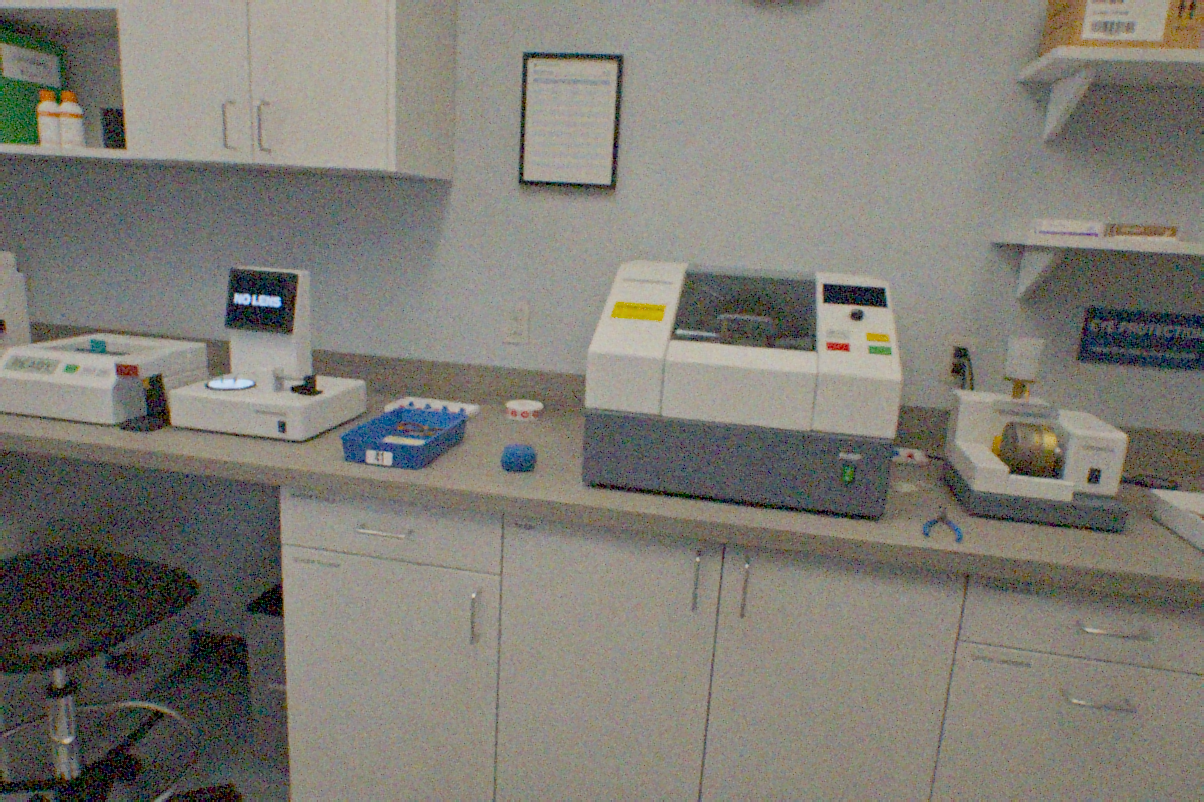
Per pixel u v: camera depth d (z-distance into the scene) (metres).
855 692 1.363
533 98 1.867
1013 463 1.424
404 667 1.529
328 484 1.453
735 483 1.388
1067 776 1.322
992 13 1.665
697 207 1.861
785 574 1.344
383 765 1.586
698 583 1.378
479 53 1.884
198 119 1.708
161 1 1.670
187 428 1.664
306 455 1.538
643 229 1.895
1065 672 1.287
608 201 1.897
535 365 2.016
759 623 1.371
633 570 1.396
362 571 1.503
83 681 2.011
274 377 1.668
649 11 1.793
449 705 1.527
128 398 1.671
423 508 1.451
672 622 1.402
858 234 1.805
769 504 1.420
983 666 1.311
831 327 1.419
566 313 1.973
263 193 2.063
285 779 1.933
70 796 1.541
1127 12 1.439
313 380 1.661
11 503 1.762
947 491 1.553
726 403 1.363
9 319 1.925
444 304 2.030
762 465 1.373
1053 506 1.380
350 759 1.599
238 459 1.490
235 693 2.257
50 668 1.305
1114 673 1.273
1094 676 1.280
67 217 2.189
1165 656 1.252
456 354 2.051
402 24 1.614
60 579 1.523
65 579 1.524
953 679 1.326
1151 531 1.397
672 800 1.476
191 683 2.291
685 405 1.377
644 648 1.423
